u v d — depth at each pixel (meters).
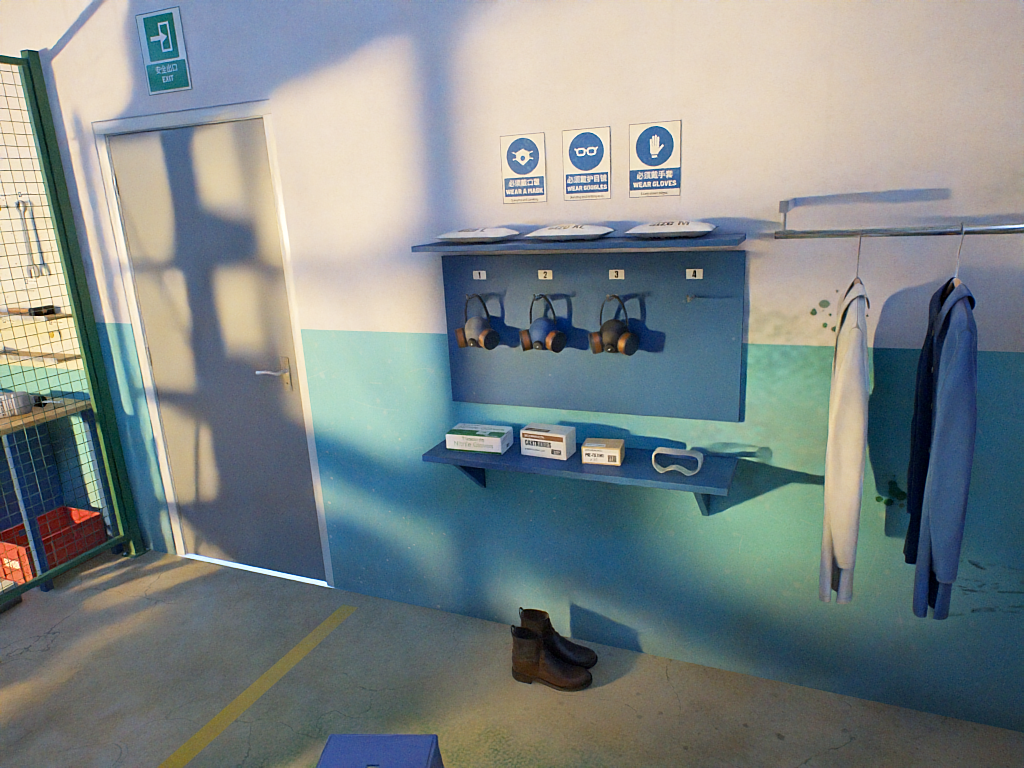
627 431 2.475
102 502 3.624
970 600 2.172
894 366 2.084
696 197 2.179
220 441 3.333
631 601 2.651
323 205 2.729
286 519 3.296
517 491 2.723
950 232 1.669
